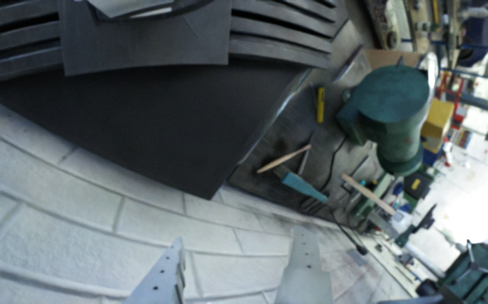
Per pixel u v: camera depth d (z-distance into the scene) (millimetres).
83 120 146
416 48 1089
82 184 167
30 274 58
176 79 177
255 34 153
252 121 244
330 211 834
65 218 118
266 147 454
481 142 2800
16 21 52
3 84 79
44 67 82
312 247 77
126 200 209
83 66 97
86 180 177
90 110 146
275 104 249
